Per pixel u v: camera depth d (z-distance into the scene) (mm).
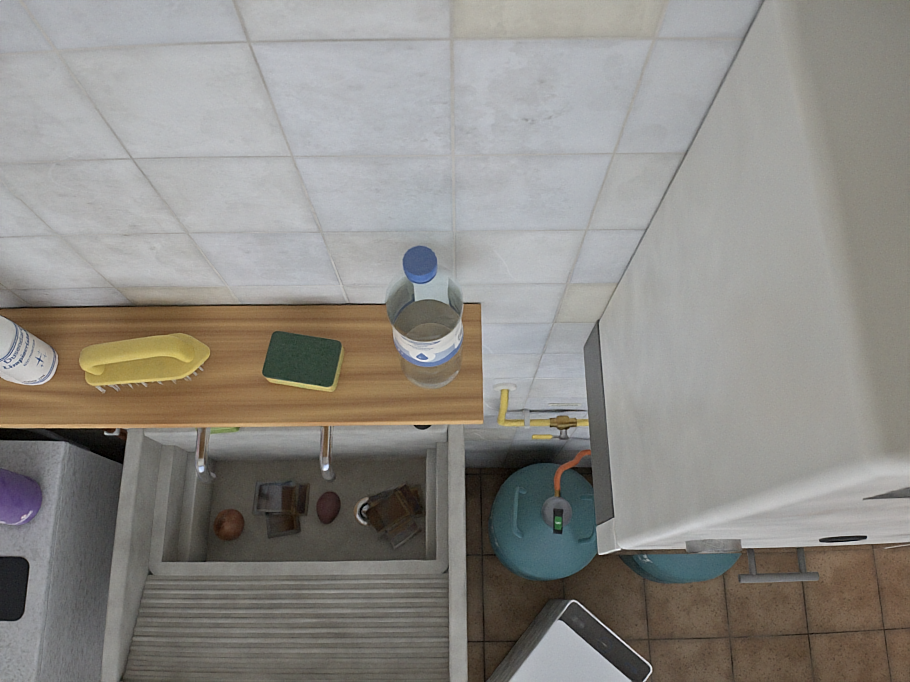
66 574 1544
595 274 935
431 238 835
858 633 2215
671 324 714
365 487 1833
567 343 1195
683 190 674
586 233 830
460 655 1408
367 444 1679
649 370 796
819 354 423
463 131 644
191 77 572
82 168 691
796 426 453
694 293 645
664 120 632
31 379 954
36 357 936
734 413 555
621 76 578
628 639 2217
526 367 1322
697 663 2193
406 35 533
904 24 458
